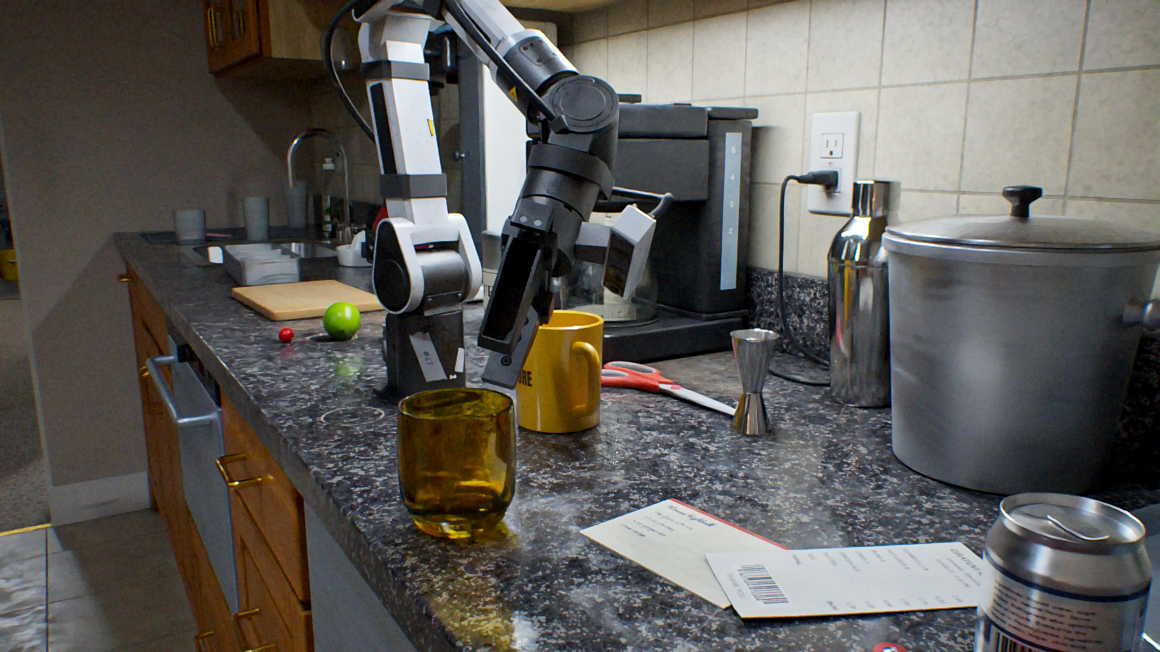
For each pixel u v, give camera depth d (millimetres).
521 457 713
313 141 2896
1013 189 650
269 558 1015
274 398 881
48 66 2502
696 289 1069
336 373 980
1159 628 454
